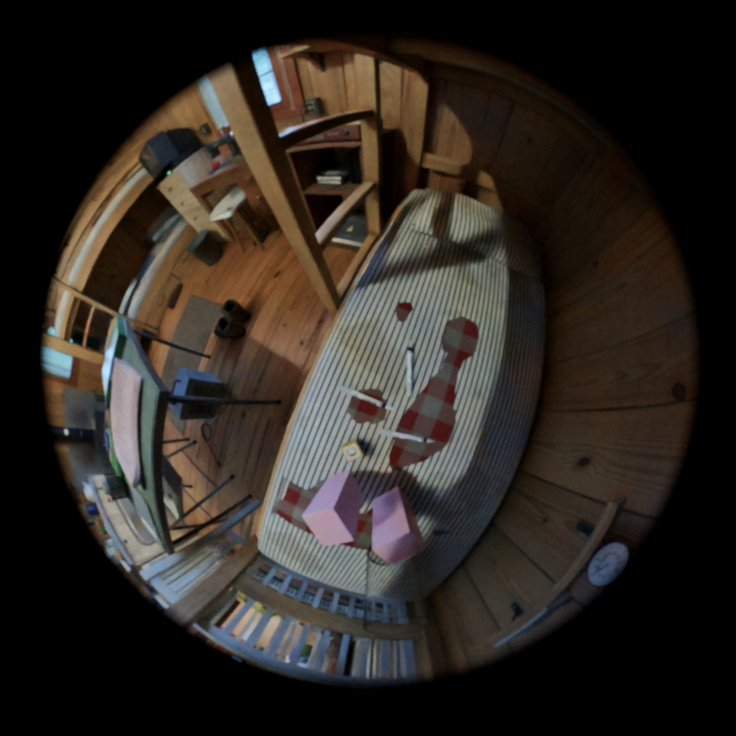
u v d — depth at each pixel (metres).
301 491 0.441
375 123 0.232
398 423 0.484
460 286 0.562
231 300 0.900
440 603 0.263
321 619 0.170
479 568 0.302
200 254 0.990
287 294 1.063
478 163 0.464
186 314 1.093
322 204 0.860
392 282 0.565
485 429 0.457
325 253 1.113
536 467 0.398
